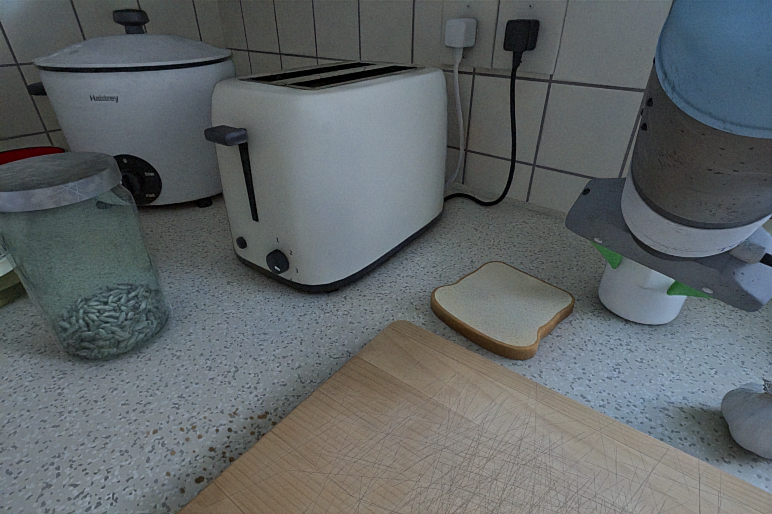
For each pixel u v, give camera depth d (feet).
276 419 0.960
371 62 1.679
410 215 1.561
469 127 1.999
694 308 1.309
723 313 1.288
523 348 1.096
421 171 1.529
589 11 1.501
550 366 1.100
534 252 1.607
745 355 1.133
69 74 1.591
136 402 1.002
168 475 0.844
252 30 2.729
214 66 1.808
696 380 1.058
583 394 1.020
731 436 0.920
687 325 1.240
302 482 0.773
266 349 1.155
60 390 1.033
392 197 1.421
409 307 1.315
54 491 0.818
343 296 1.366
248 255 1.439
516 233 1.742
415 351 1.065
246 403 0.999
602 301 1.309
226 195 1.375
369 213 1.339
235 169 1.273
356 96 1.154
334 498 0.748
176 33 2.718
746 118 0.372
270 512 0.727
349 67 1.642
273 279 1.451
